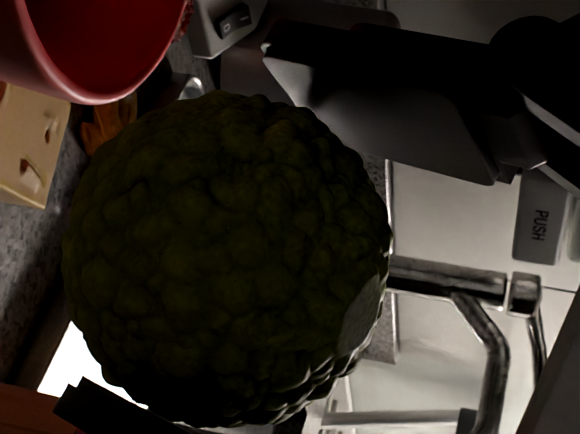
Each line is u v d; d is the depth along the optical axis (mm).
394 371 1188
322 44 150
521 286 825
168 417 152
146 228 136
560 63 133
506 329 1028
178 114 149
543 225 710
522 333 1025
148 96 490
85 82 239
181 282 135
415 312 1052
